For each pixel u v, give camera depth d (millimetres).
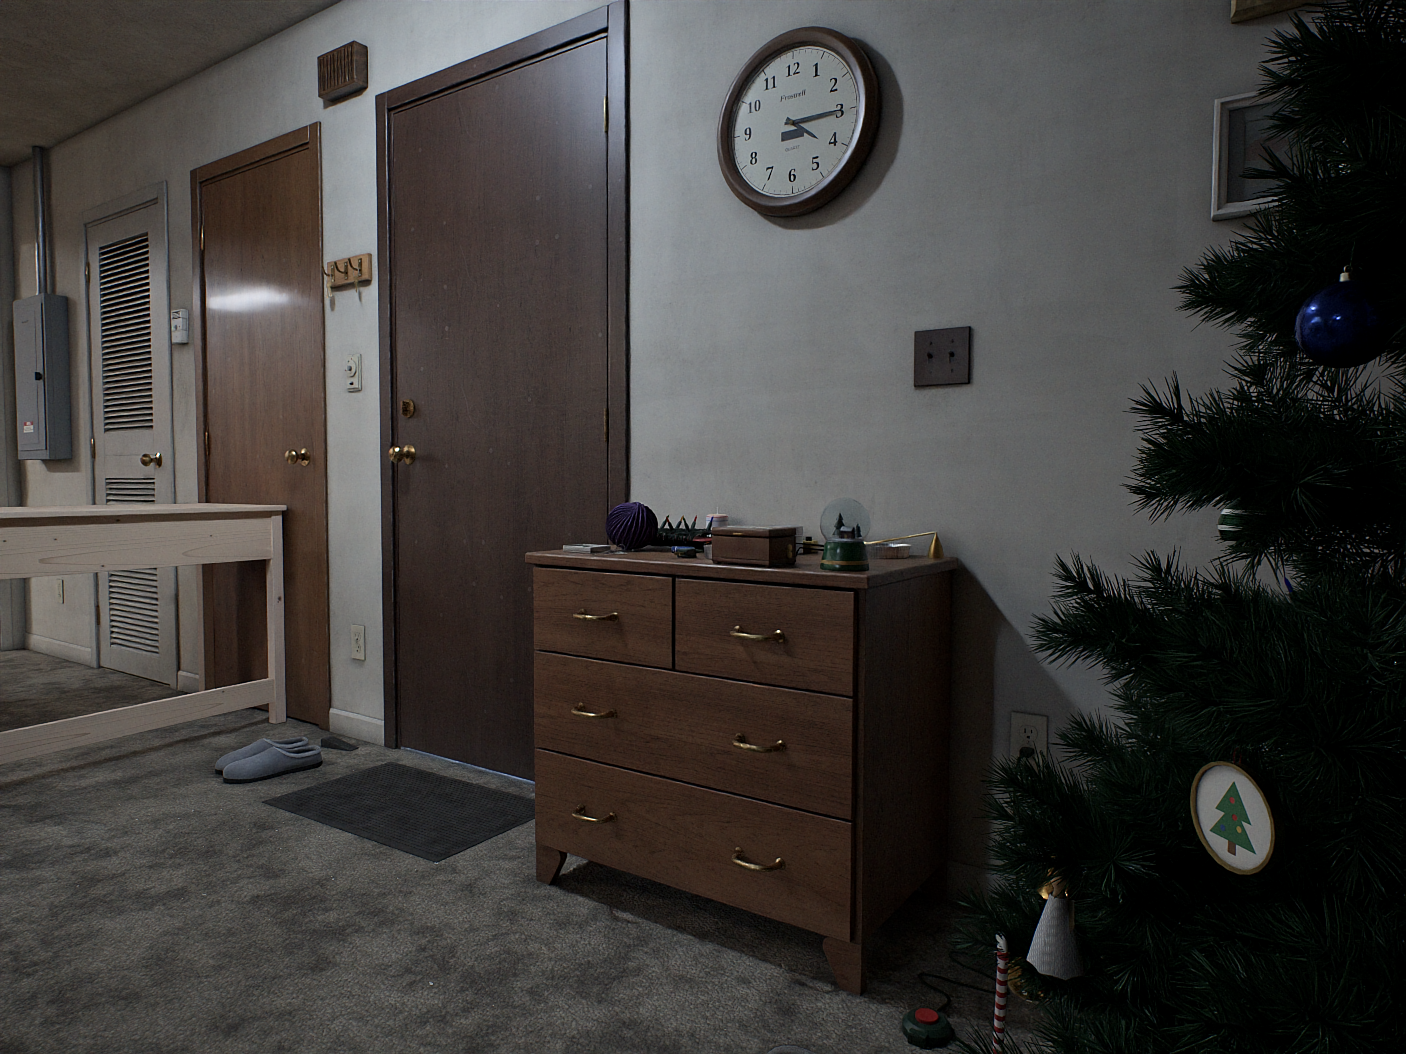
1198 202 1568
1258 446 672
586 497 2403
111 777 2613
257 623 3356
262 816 2312
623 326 2292
